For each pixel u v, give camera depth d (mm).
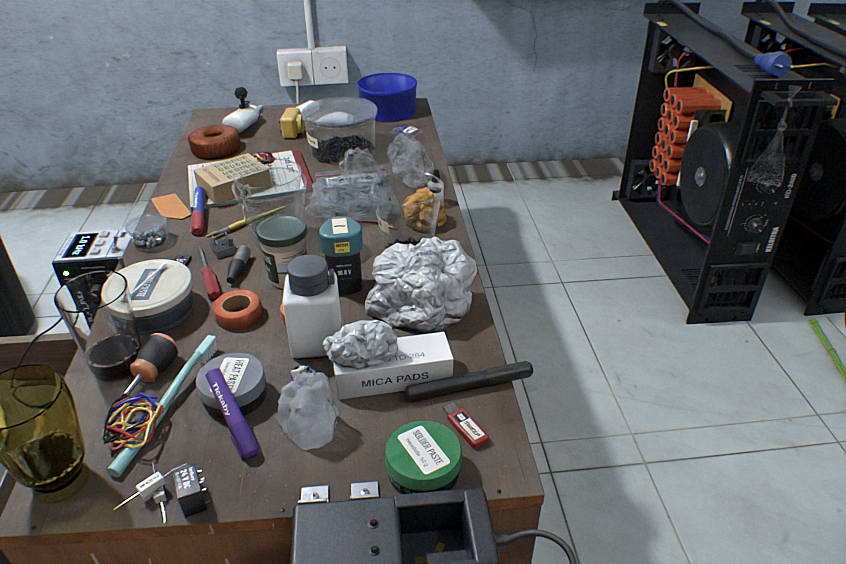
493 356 757
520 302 1396
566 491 1009
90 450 648
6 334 1252
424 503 571
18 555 586
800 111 1080
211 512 590
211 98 1742
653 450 1071
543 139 1909
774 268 1490
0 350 1126
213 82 1717
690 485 1013
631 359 1249
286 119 1233
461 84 1789
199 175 1054
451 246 793
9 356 1136
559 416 1134
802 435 1089
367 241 959
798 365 1228
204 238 971
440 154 1196
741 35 1779
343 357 675
